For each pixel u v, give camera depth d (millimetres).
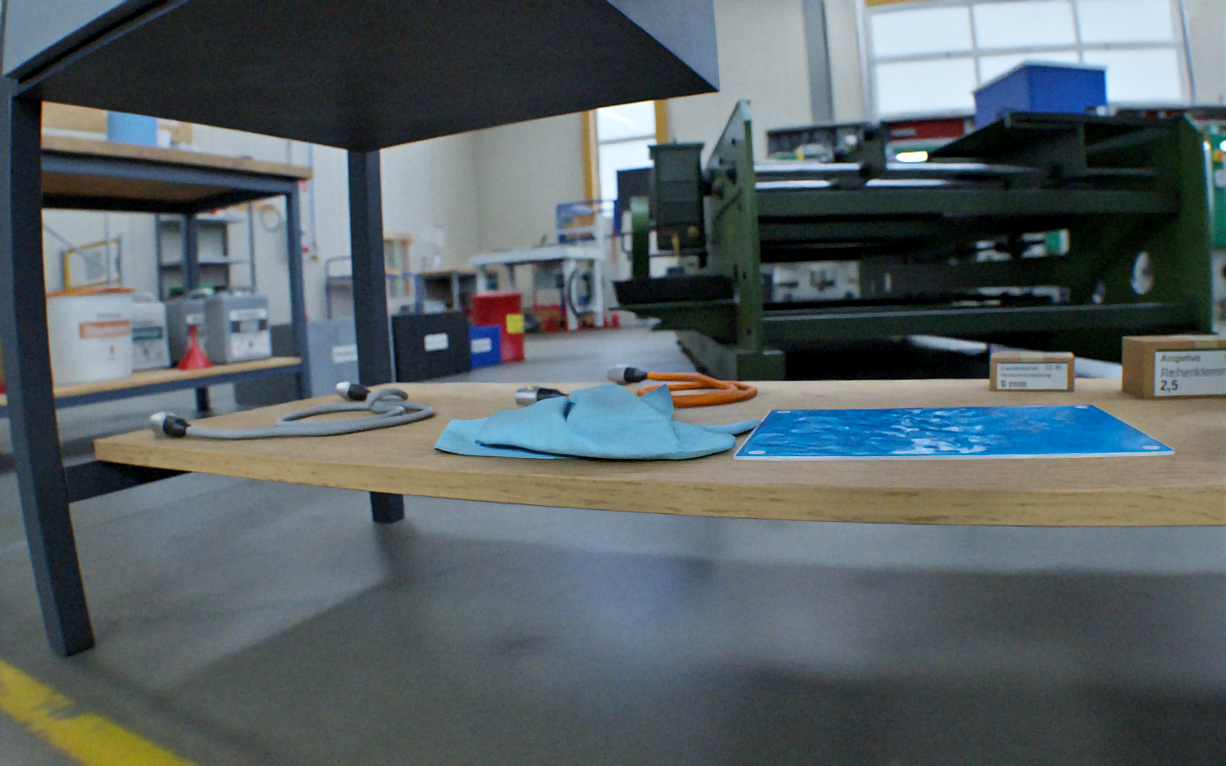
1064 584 771
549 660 708
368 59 697
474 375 3788
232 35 583
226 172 2242
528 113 973
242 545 1089
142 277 6644
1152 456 430
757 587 865
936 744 512
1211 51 7712
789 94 9964
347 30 612
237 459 629
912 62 9107
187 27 548
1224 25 7589
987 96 2300
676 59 771
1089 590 745
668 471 499
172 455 669
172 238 6958
